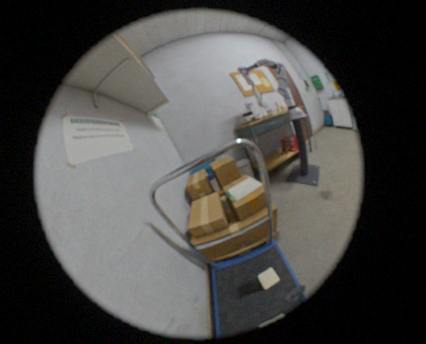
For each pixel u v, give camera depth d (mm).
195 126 1416
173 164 1108
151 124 952
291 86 1004
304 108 1142
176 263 370
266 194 320
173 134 1448
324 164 634
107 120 330
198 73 1114
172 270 314
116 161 351
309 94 938
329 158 589
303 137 666
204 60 1003
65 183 97
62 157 92
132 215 323
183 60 996
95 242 125
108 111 341
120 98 429
